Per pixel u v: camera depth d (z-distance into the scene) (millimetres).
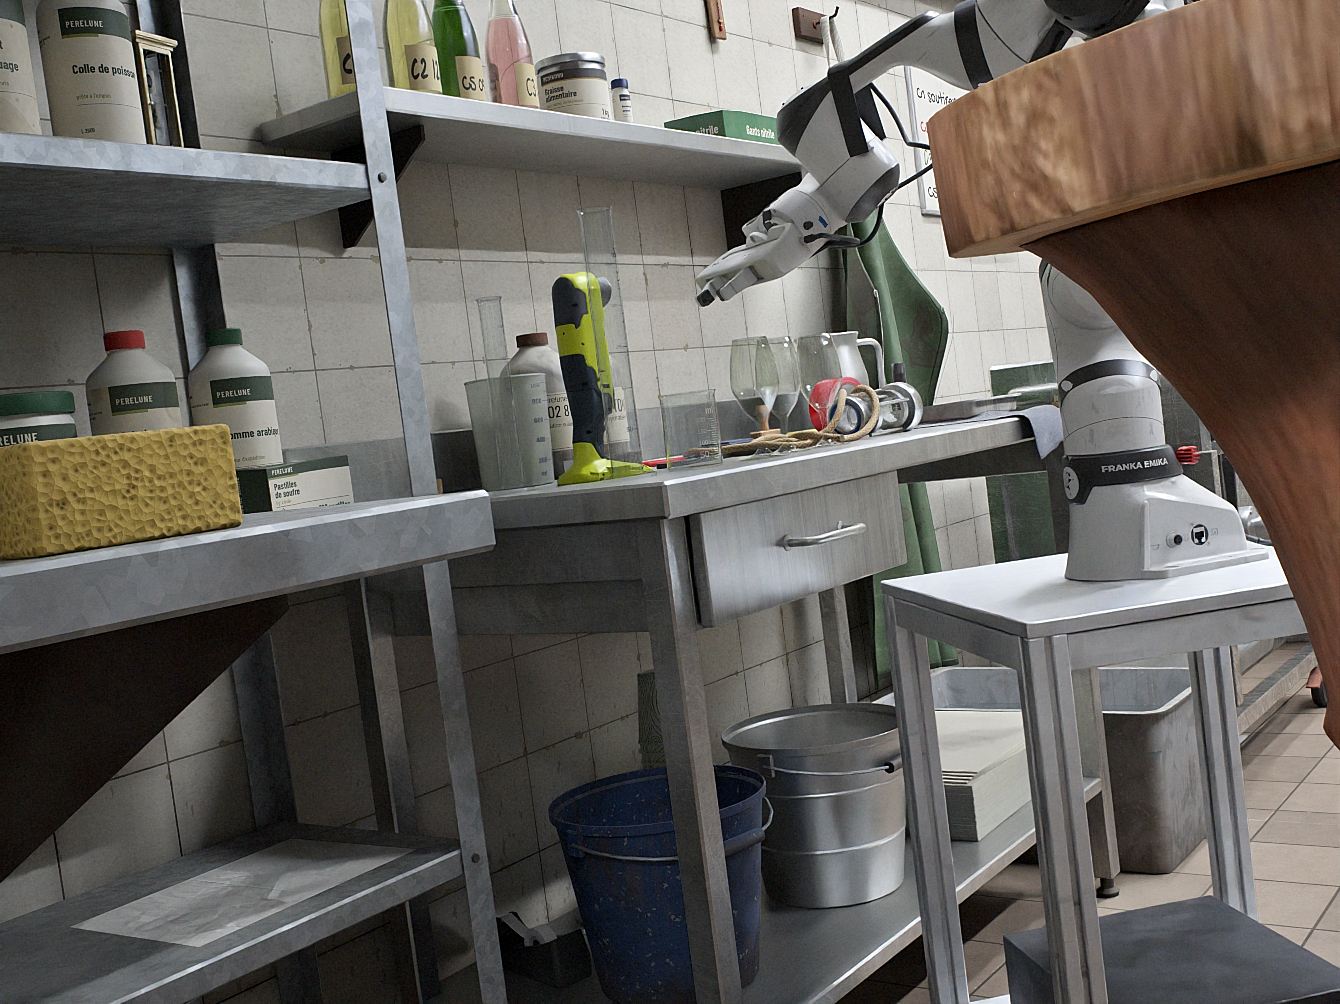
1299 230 457
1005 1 1712
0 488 573
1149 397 1602
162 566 561
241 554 590
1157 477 1598
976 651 1545
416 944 1911
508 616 1790
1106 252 516
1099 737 2564
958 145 512
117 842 1675
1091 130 452
